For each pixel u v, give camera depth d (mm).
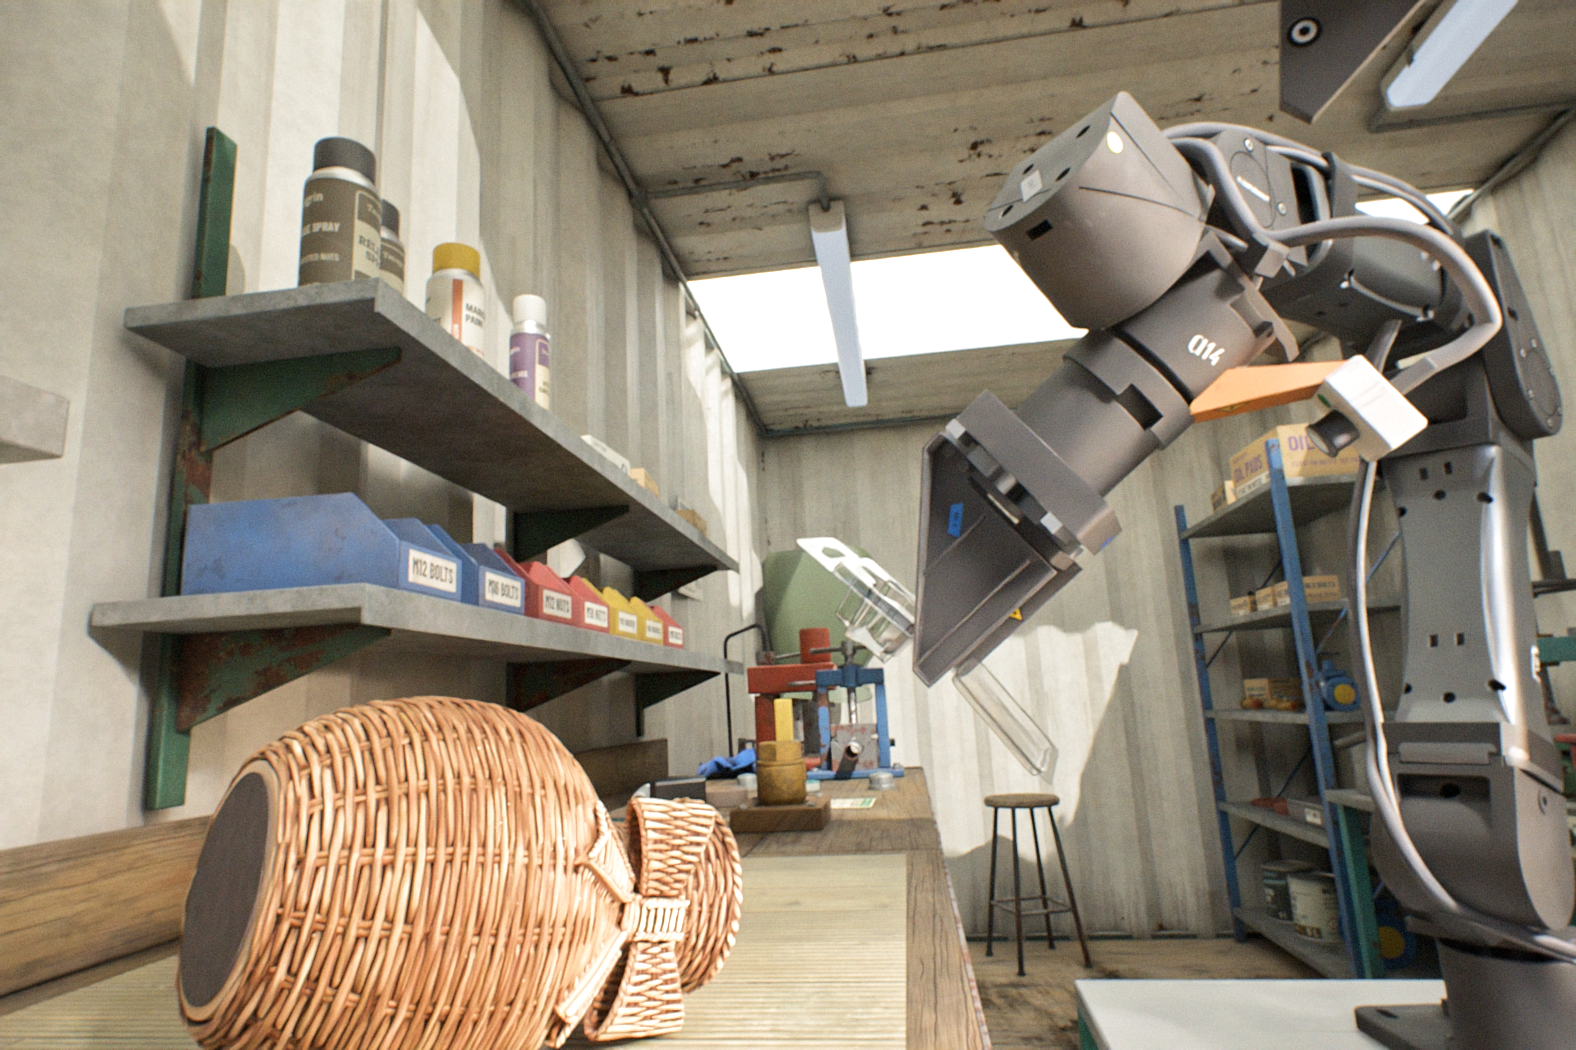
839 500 4303
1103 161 322
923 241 2635
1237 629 3701
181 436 766
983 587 370
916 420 4256
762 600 3977
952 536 377
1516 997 414
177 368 787
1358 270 440
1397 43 1899
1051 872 3843
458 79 1359
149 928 668
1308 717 2806
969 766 3983
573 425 1790
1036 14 1787
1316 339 3452
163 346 742
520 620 881
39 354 662
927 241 2634
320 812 321
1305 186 441
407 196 1244
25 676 626
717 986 504
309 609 635
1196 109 2111
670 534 1652
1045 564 360
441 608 731
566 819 364
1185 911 3731
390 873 314
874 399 4046
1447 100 2093
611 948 393
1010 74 1959
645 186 2310
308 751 341
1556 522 2304
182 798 729
